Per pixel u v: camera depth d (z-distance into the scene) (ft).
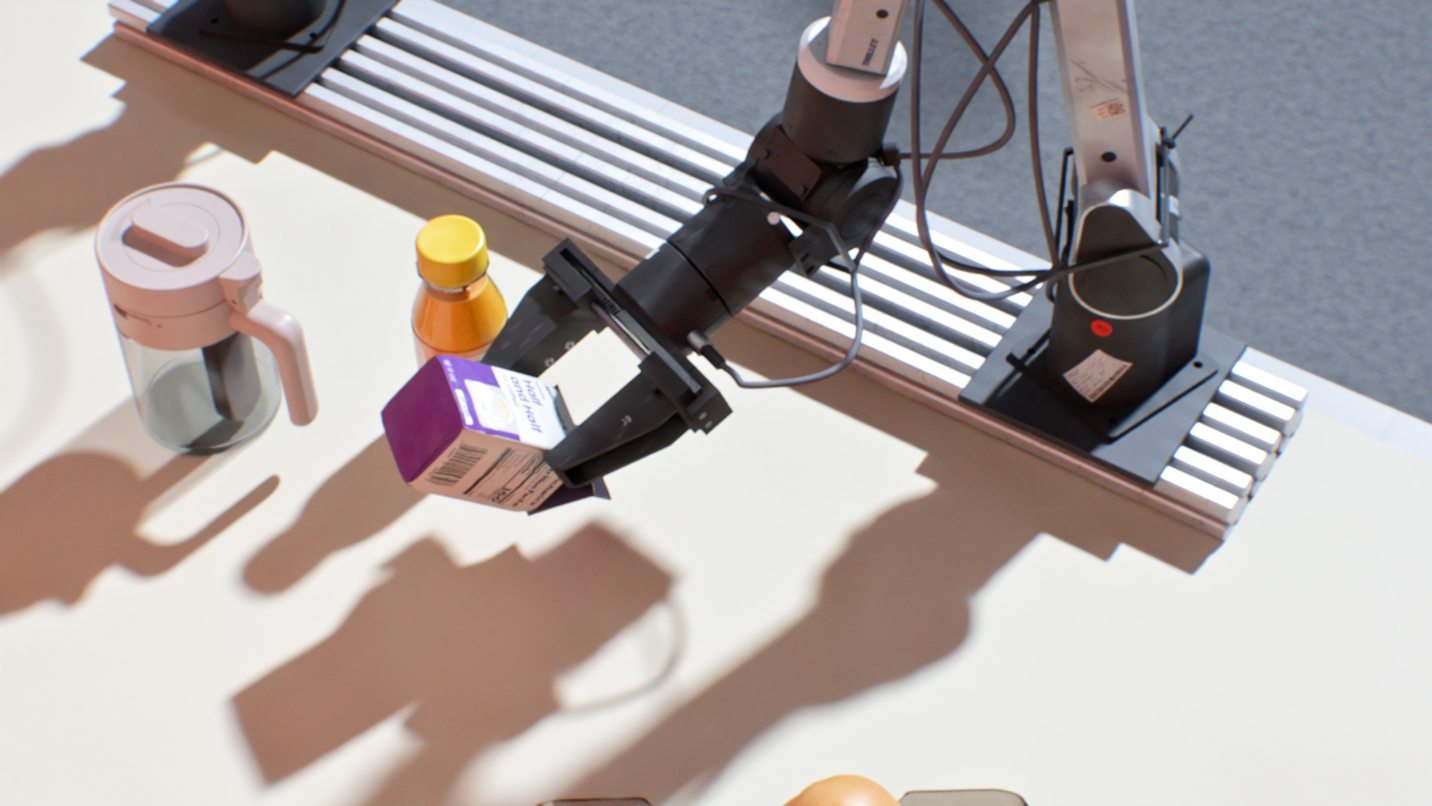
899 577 4.991
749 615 4.937
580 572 5.010
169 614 4.959
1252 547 5.025
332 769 4.725
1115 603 4.943
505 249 5.582
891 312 5.346
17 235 5.633
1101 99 4.538
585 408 5.284
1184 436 5.056
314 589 4.993
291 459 5.207
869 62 4.548
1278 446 5.161
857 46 4.525
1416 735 4.737
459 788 4.694
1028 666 4.850
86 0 6.141
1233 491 5.011
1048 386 5.134
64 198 5.705
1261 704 4.787
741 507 5.109
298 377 5.019
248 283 4.875
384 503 5.129
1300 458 5.169
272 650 4.901
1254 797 4.657
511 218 5.644
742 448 5.208
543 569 5.016
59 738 4.778
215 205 5.004
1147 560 5.008
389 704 4.816
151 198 5.020
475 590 4.986
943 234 5.606
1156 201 4.790
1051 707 4.790
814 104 4.625
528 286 5.510
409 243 5.599
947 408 5.235
